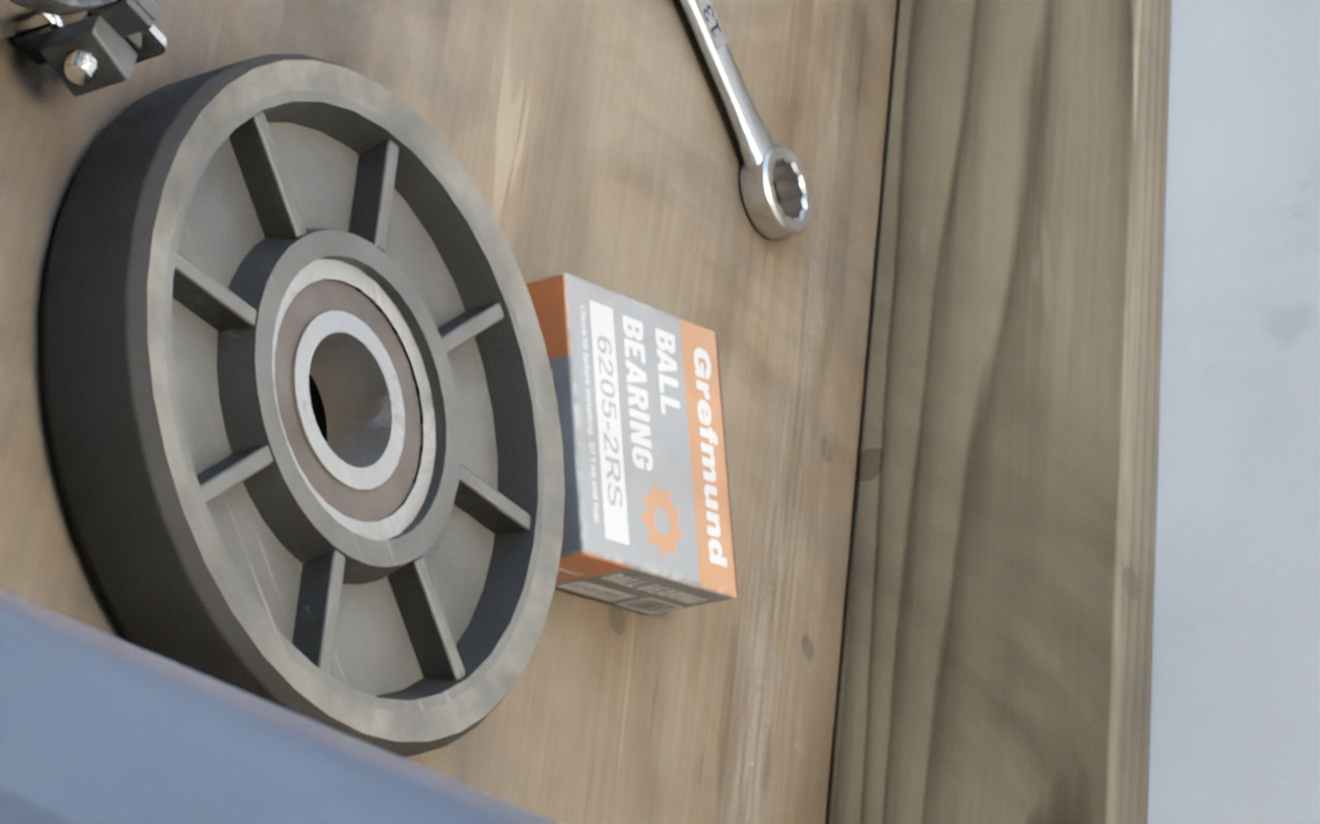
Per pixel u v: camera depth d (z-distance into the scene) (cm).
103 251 59.6
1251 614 77.1
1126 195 82.8
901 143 88.2
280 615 61.1
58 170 61.6
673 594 72.1
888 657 79.4
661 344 72.7
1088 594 77.1
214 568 58.5
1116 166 83.5
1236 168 84.3
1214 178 84.6
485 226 68.0
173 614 58.9
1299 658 75.7
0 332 59.3
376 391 64.8
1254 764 74.9
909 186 87.2
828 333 83.7
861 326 85.2
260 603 60.8
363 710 61.0
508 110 74.3
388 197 65.7
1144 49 85.4
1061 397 80.6
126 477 58.4
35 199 60.9
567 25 77.2
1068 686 76.0
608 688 72.0
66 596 59.0
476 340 68.3
